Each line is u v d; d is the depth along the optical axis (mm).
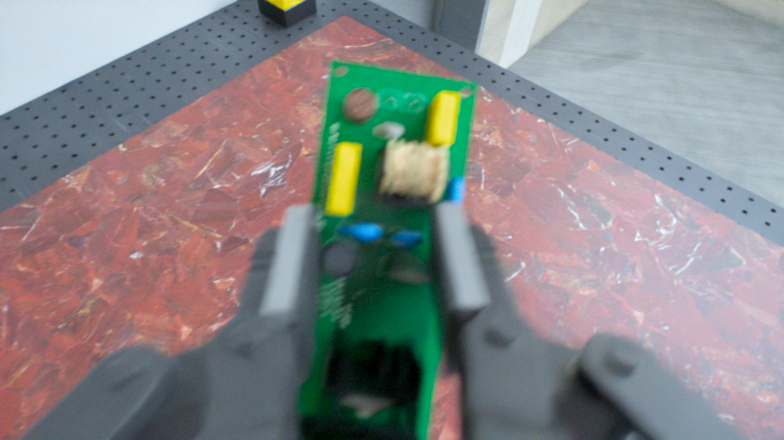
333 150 134
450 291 93
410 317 133
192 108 642
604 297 487
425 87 136
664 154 614
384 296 133
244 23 770
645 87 2028
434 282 116
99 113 633
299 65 703
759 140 1850
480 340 82
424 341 133
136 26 699
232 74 689
